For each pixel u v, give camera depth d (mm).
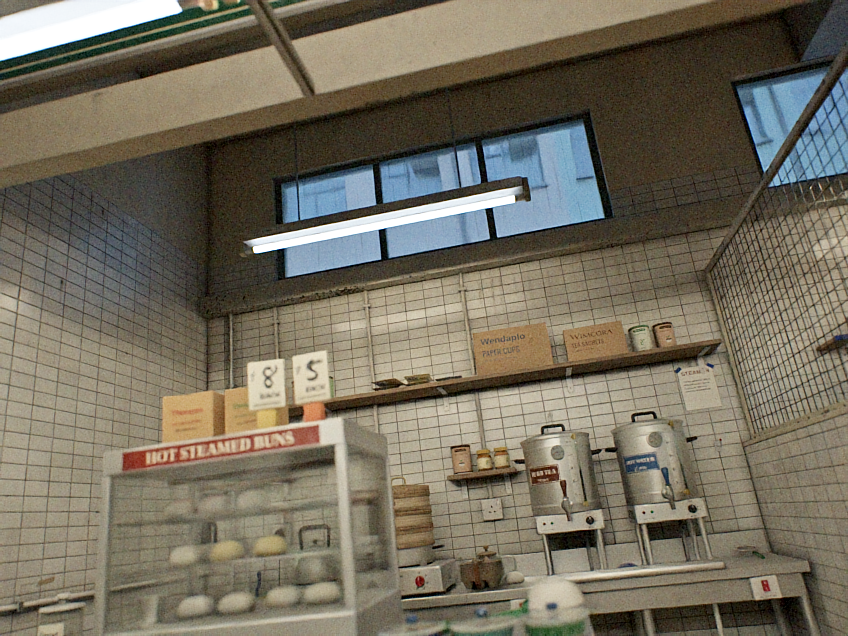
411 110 3430
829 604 1992
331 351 3100
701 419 2659
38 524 2008
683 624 2450
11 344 2022
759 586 2074
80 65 1575
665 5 1335
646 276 2890
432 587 2307
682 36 3205
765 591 2066
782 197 2795
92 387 2359
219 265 3384
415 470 2841
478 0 1440
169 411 1535
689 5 1323
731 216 2817
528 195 2452
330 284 3128
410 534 2444
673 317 2810
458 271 3051
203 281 3327
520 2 1414
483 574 2336
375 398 2837
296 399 1361
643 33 1382
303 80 1409
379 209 2558
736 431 2618
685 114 3092
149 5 1061
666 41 3227
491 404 2860
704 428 2646
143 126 1534
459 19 1435
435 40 1431
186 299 3127
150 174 2994
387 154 3405
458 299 3045
